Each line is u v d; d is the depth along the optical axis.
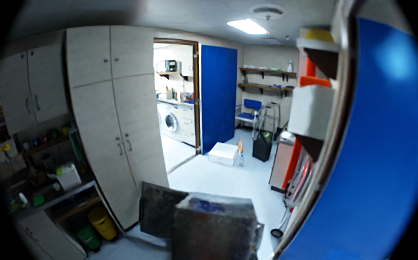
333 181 0.683
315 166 1.071
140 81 1.256
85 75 0.858
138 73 1.220
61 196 0.732
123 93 1.153
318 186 0.791
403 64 0.291
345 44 0.512
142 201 1.402
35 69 0.610
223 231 0.815
